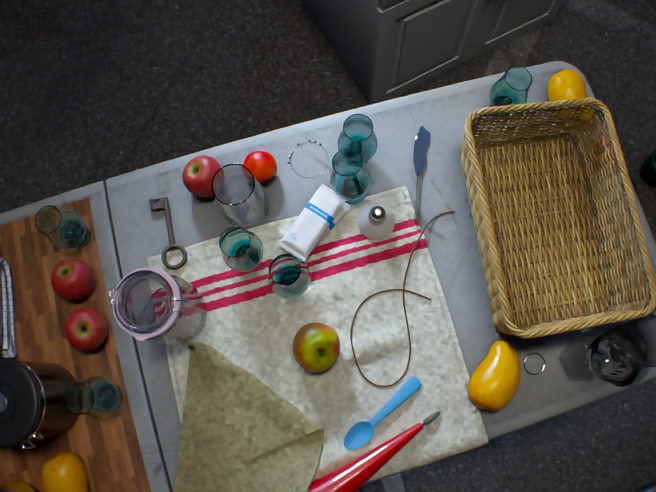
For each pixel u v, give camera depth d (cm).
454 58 176.3
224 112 177.9
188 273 90.7
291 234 89.6
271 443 84.0
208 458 83.6
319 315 89.4
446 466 154.0
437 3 138.8
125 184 94.5
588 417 157.1
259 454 83.6
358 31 150.6
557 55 184.1
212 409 85.4
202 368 85.3
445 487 152.7
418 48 156.0
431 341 88.6
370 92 170.1
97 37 184.7
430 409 86.2
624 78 182.6
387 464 84.1
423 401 86.4
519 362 84.4
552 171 95.7
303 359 81.9
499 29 172.6
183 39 184.2
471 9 151.7
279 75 181.1
